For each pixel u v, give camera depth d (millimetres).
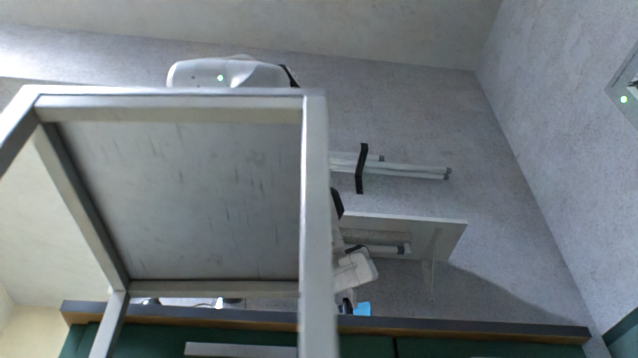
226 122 554
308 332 338
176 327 861
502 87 2323
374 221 1484
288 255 794
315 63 2530
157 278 843
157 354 821
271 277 843
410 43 2562
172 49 2460
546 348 921
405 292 1538
